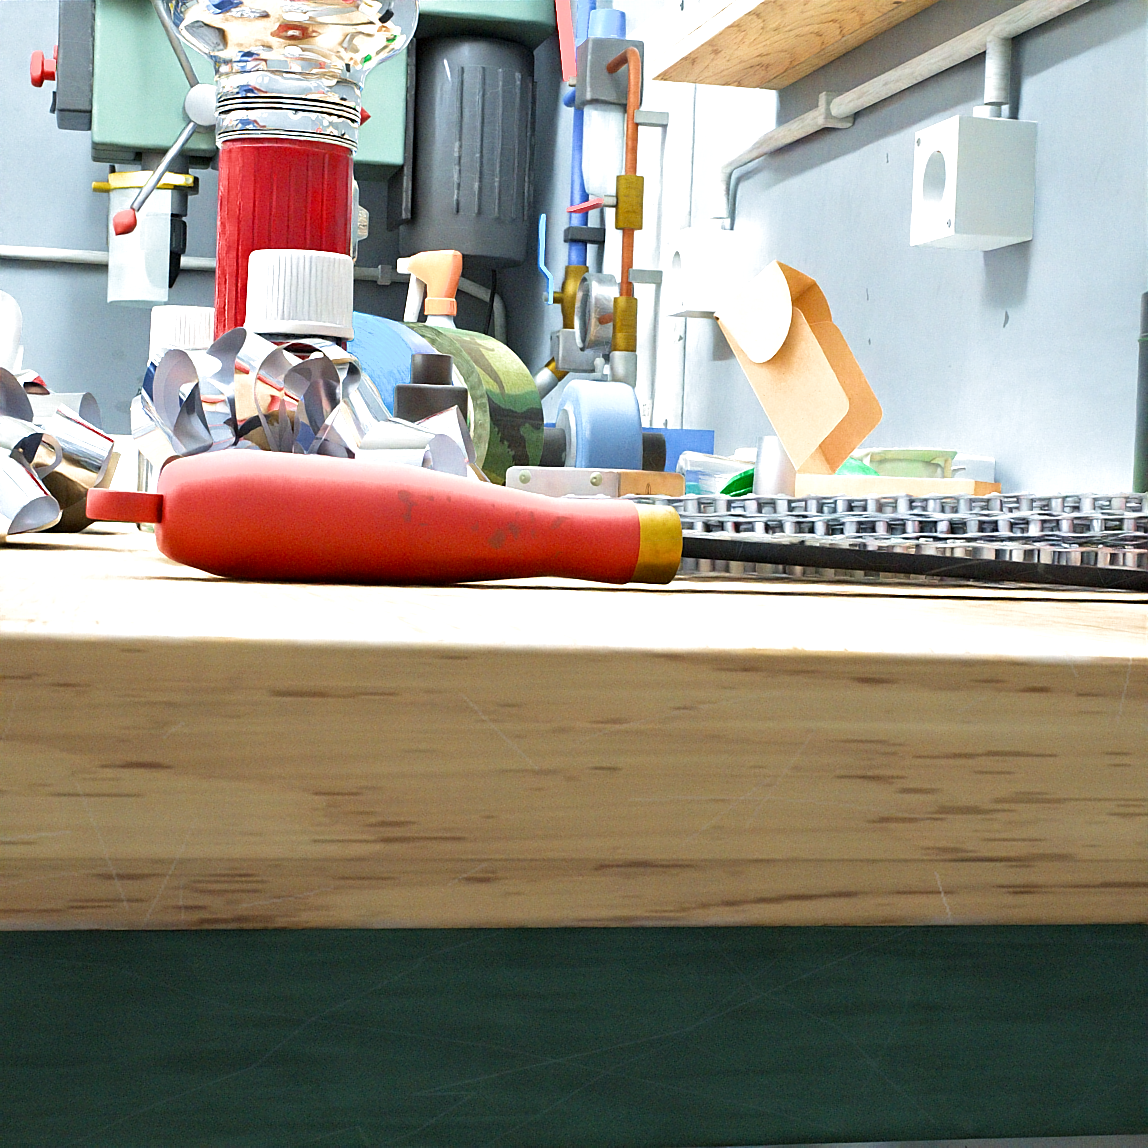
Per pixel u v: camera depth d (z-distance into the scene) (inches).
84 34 99.06
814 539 21.71
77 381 114.16
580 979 12.94
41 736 10.89
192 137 100.10
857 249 64.36
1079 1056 13.66
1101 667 12.13
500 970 12.83
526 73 104.35
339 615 12.96
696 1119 13.13
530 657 11.42
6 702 10.85
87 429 24.07
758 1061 13.20
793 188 70.34
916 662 11.89
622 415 48.44
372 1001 12.67
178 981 12.42
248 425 20.55
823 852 11.82
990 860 12.03
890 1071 13.39
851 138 65.15
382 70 101.87
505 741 11.41
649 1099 13.06
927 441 58.63
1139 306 47.11
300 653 11.16
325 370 20.99
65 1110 12.31
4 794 10.86
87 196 113.89
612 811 11.55
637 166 88.33
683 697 11.61
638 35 88.80
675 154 82.69
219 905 11.12
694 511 23.21
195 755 11.06
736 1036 13.16
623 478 29.75
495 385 43.68
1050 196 51.61
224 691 11.08
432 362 33.20
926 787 11.93
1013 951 13.54
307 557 17.35
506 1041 12.85
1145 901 12.25
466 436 21.49
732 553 18.52
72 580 16.27
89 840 10.96
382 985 12.68
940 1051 13.46
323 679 11.19
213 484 17.10
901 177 61.06
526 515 17.99
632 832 11.58
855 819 11.85
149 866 11.03
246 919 11.16
